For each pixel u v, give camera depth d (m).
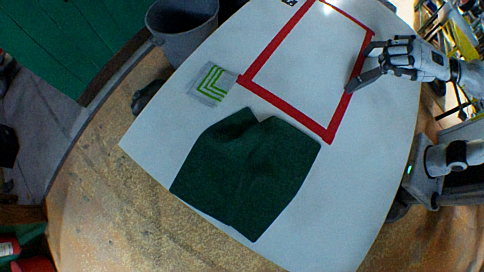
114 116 1.356
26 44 0.572
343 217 0.458
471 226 1.018
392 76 0.568
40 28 0.604
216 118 0.524
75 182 1.227
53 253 1.056
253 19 0.612
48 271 0.903
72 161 1.267
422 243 1.072
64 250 1.077
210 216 0.459
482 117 0.677
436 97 1.251
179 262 1.113
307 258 0.434
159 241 1.146
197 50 0.578
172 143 0.507
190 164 0.490
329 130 0.516
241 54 0.573
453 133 1.071
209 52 0.576
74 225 1.142
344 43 0.595
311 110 0.530
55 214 1.152
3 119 1.380
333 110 0.530
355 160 0.495
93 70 1.191
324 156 0.499
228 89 0.537
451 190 0.523
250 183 0.452
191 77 0.554
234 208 0.447
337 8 0.645
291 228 0.455
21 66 1.579
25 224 0.849
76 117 1.359
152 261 1.108
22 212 0.885
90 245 1.110
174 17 1.154
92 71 1.188
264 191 0.474
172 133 0.514
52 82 0.904
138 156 0.499
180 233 1.163
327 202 0.469
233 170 0.487
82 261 1.068
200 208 0.464
